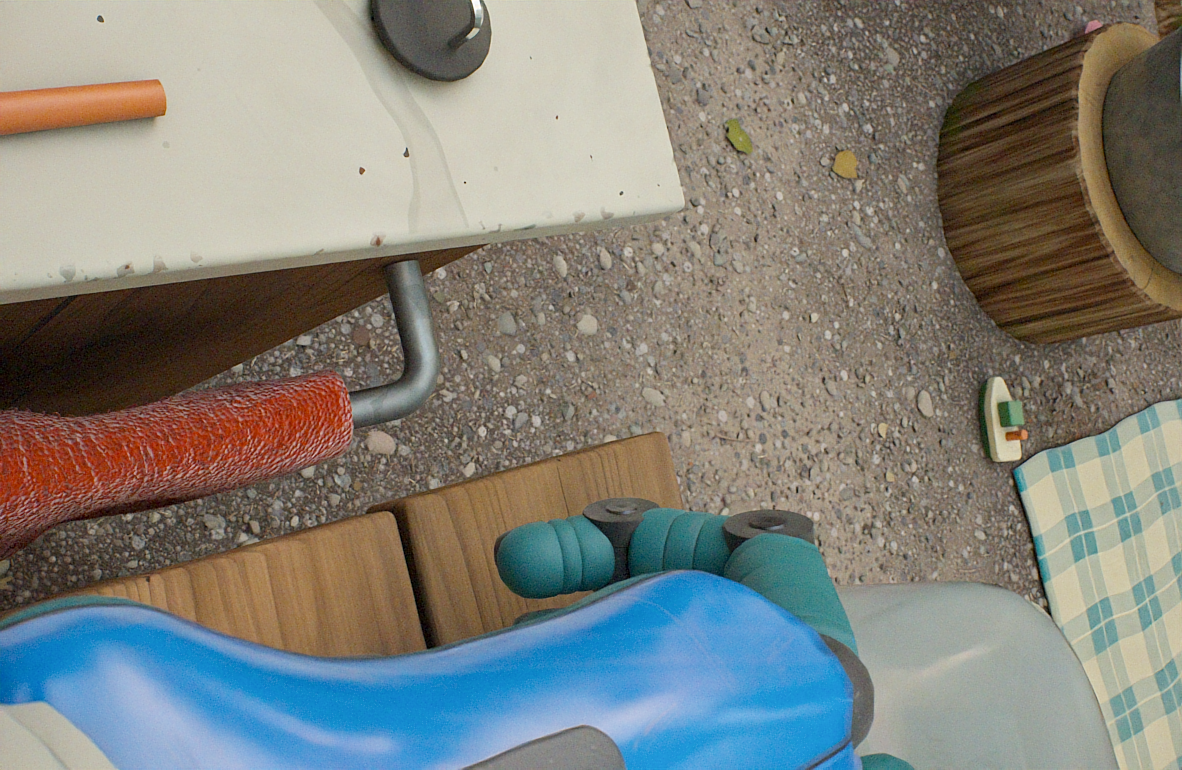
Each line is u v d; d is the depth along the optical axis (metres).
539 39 0.451
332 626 0.426
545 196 0.440
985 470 2.000
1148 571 2.235
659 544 0.216
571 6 0.463
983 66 2.203
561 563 0.218
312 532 0.430
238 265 0.371
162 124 0.358
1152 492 2.290
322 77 0.393
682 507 0.533
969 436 1.991
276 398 0.475
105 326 0.515
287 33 0.388
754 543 0.204
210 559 0.408
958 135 2.044
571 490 0.498
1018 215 1.930
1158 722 2.170
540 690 0.133
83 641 0.113
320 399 0.483
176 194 0.357
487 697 0.131
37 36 0.340
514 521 0.479
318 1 0.397
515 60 0.442
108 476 0.433
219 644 0.122
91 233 0.340
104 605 0.120
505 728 0.128
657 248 1.642
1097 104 1.900
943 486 1.932
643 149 0.473
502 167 0.430
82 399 0.769
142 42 0.358
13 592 1.098
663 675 0.140
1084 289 1.929
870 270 1.906
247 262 0.370
